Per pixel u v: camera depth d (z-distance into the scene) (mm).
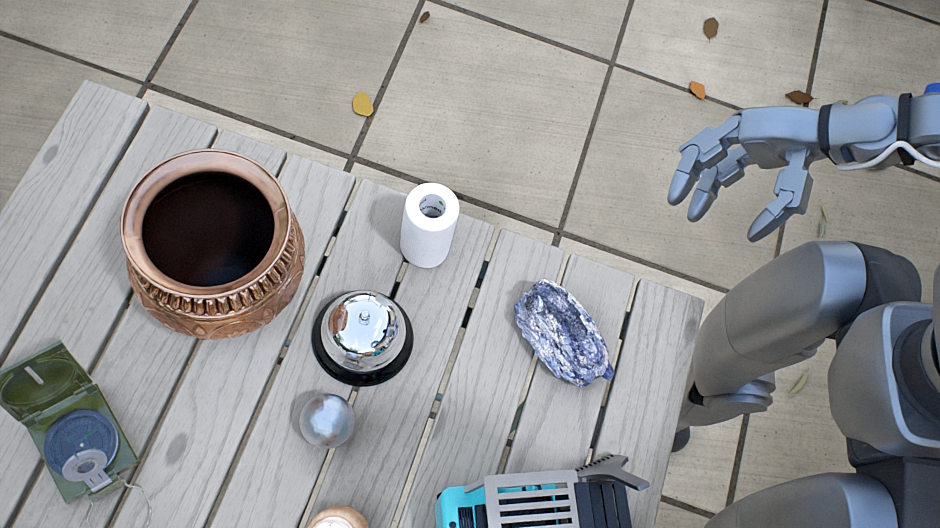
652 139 1718
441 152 1645
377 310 691
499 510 595
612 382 748
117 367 694
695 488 1458
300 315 1486
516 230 1603
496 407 722
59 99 1584
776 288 887
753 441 1505
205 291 595
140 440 675
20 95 1577
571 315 710
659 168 1694
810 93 1817
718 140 824
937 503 743
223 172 639
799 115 795
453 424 712
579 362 710
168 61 1645
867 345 757
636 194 1665
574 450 717
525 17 1794
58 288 713
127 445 662
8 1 1648
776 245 1664
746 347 937
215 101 1624
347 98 1664
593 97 1739
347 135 1632
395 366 715
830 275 831
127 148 782
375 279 752
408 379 722
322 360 711
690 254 1629
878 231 1705
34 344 693
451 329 743
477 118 1685
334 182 783
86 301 712
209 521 1340
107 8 1671
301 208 769
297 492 676
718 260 1632
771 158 840
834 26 1896
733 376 1040
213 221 716
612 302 773
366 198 781
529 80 1735
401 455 697
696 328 774
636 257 1615
